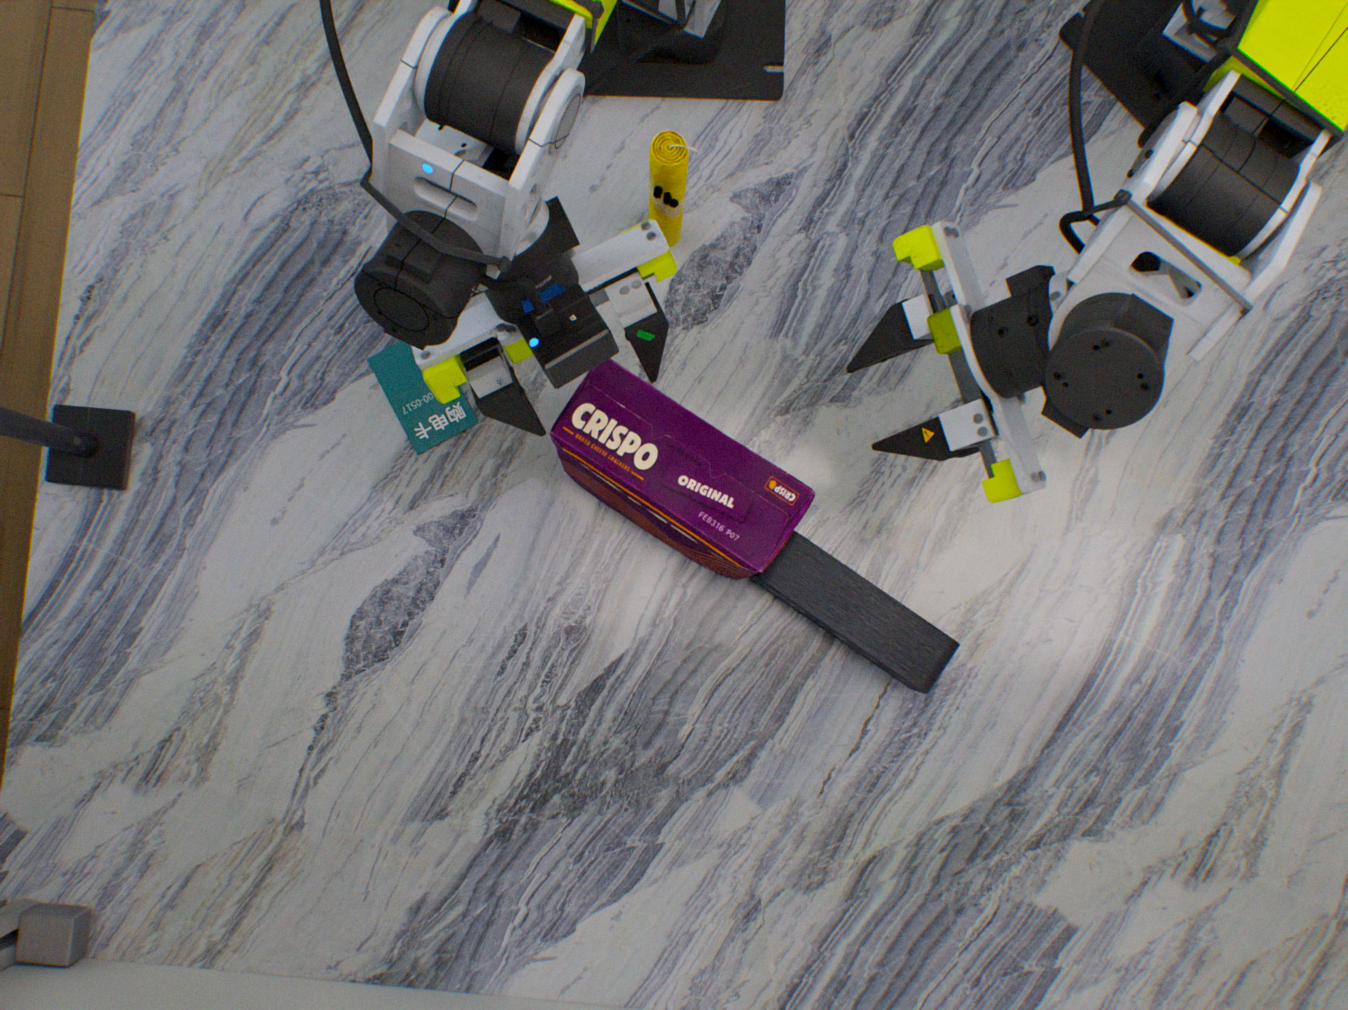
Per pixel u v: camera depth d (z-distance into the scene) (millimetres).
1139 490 1079
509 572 1075
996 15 1106
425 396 1083
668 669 1070
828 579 1005
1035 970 1054
